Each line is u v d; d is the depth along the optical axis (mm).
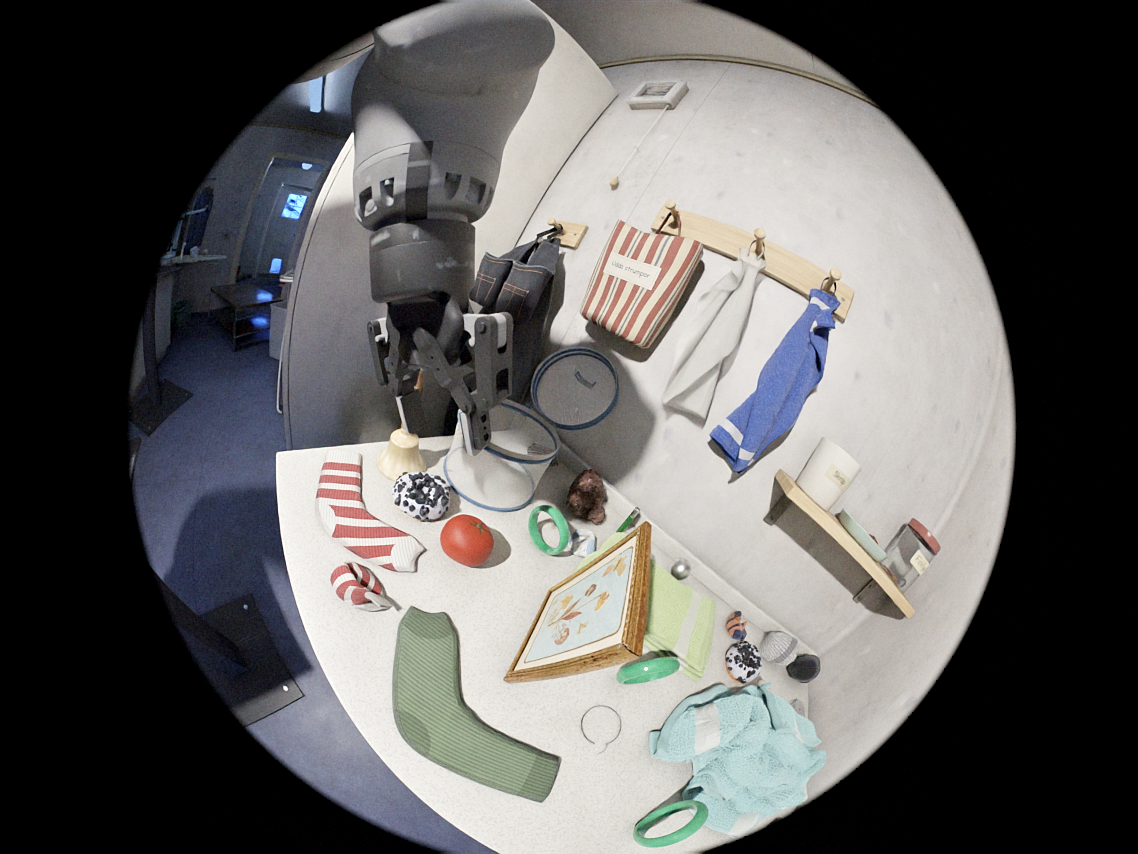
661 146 402
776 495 374
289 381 404
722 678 235
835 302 252
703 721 142
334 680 87
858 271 232
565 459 600
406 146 64
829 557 300
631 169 461
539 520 412
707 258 409
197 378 534
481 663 181
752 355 388
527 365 627
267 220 1620
